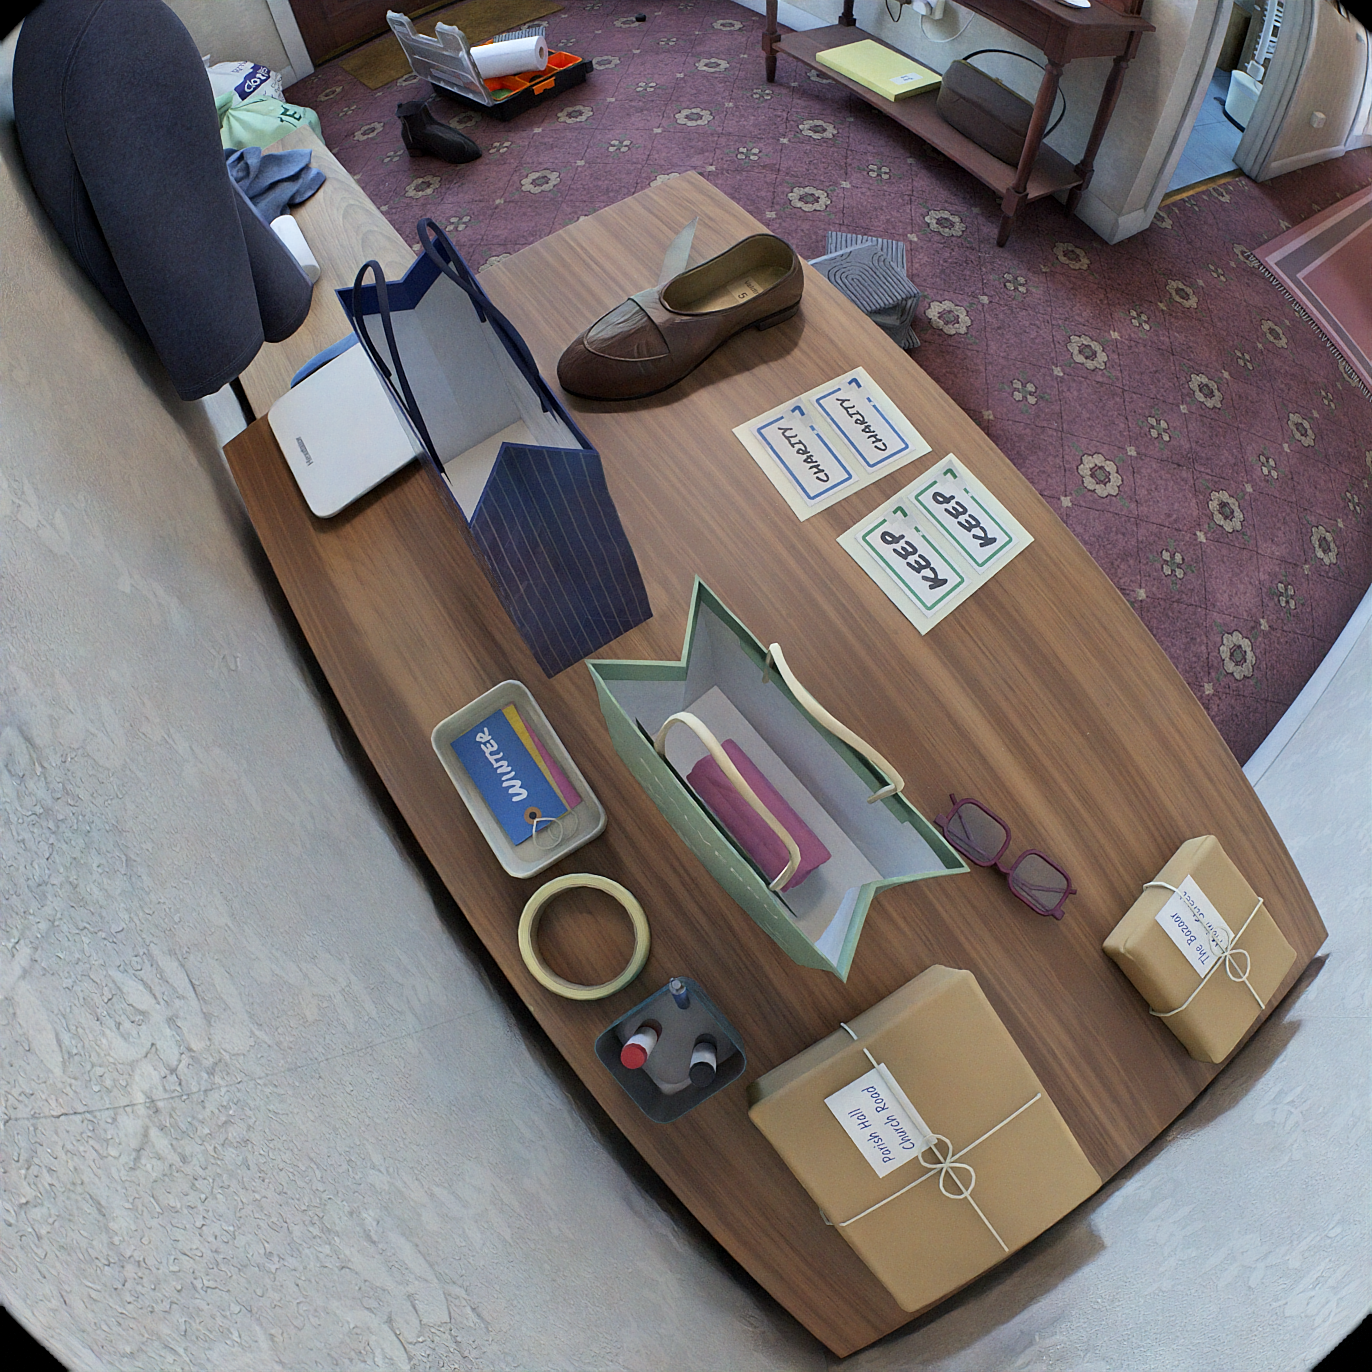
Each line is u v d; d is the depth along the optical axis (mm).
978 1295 513
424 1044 437
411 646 681
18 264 359
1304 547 1466
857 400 728
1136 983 561
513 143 1855
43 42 204
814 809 631
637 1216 515
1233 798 617
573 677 669
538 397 516
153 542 492
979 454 712
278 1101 259
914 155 1797
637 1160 629
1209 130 1938
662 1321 384
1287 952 524
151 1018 218
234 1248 163
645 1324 363
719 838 403
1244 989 520
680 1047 585
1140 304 1650
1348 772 887
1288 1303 192
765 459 715
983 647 664
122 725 325
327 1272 195
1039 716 646
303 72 2094
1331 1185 280
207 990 268
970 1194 468
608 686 468
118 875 254
